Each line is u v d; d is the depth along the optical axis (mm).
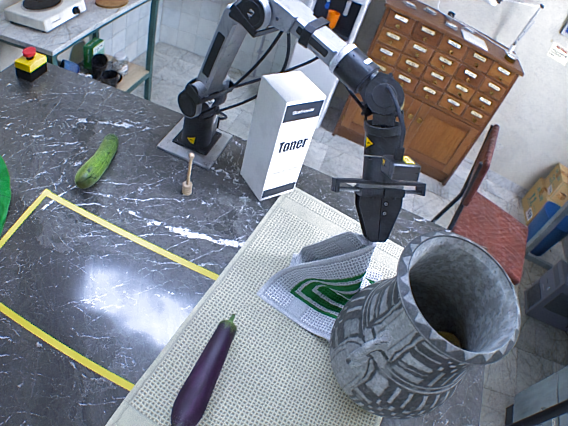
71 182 802
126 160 879
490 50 1954
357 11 2104
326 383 672
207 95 848
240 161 967
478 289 586
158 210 817
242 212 871
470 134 2301
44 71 1000
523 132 2484
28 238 692
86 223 751
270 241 837
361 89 603
